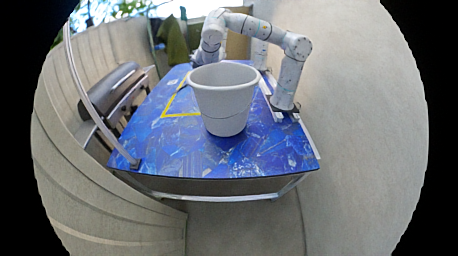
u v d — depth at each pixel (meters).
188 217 0.923
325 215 0.582
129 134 0.608
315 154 0.520
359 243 0.187
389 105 0.180
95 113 0.236
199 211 0.969
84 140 0.401
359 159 0.392
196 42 3.691
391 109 0.171
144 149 0.539
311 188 0.829
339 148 0.562
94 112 0.231
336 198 0.523
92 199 0.155
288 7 0.746
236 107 0.449
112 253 0.123
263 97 0.830
